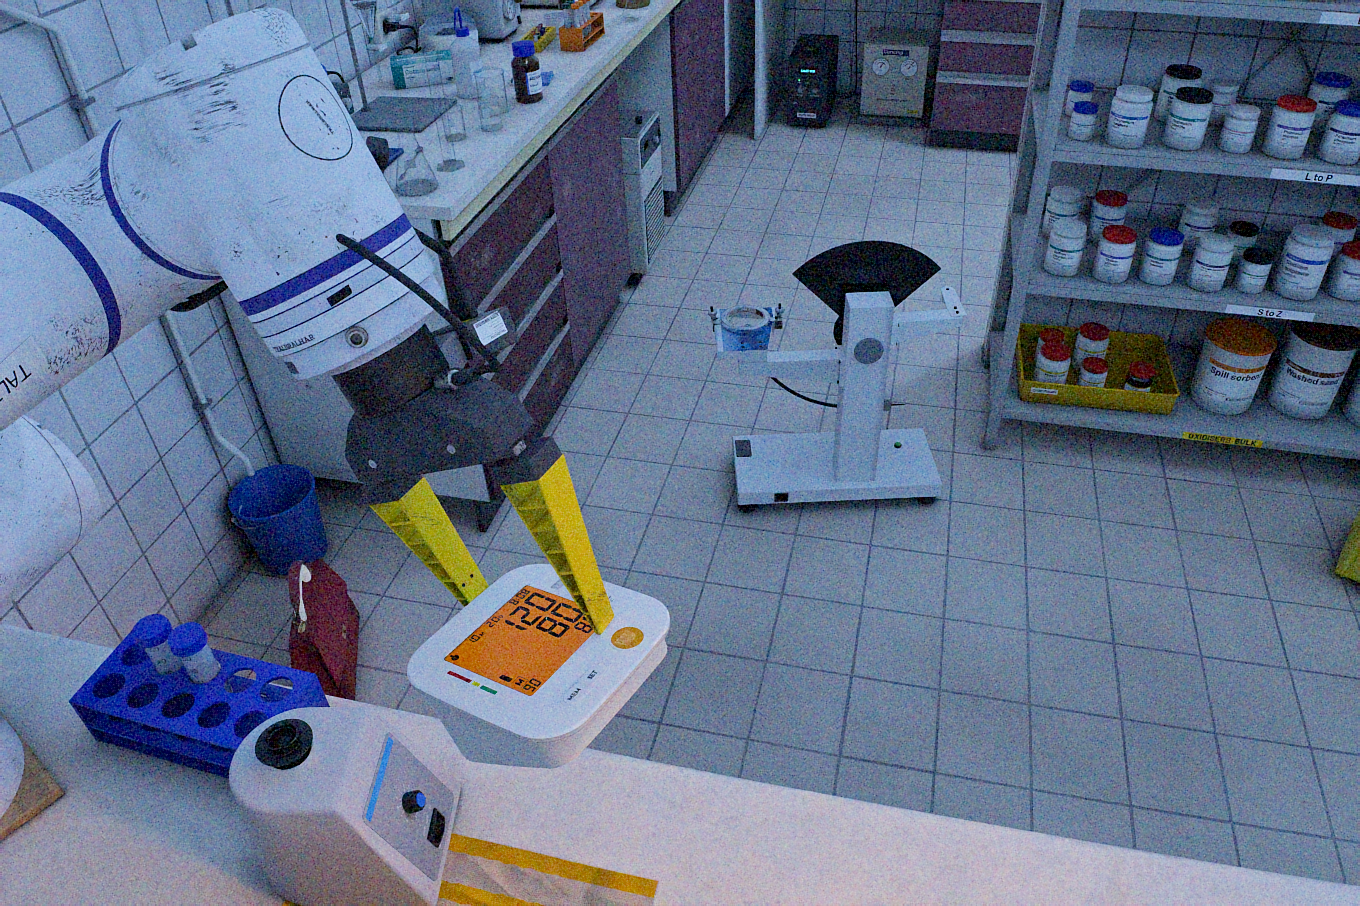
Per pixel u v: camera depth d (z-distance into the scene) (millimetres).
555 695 551
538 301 2523
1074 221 2359
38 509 887
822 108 4579
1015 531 2438
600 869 837
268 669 941
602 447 2767
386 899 800
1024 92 4121
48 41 1692
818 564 2375
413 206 1944
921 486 2470
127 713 903
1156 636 2155
